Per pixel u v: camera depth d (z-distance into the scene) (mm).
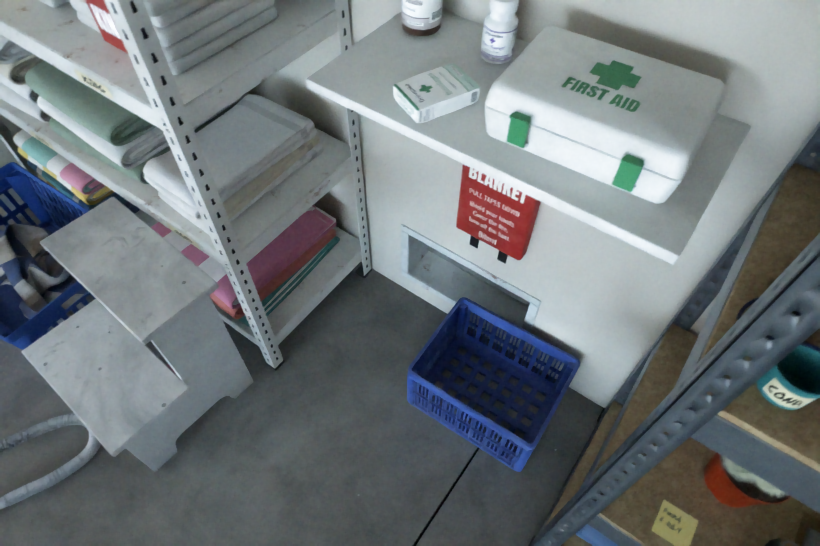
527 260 1311
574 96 697
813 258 394
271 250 1506
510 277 1397
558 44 767
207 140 1255
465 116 806
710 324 668
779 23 695
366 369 1609
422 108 776
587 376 1486
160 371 1329
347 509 1381
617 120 669
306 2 1092
